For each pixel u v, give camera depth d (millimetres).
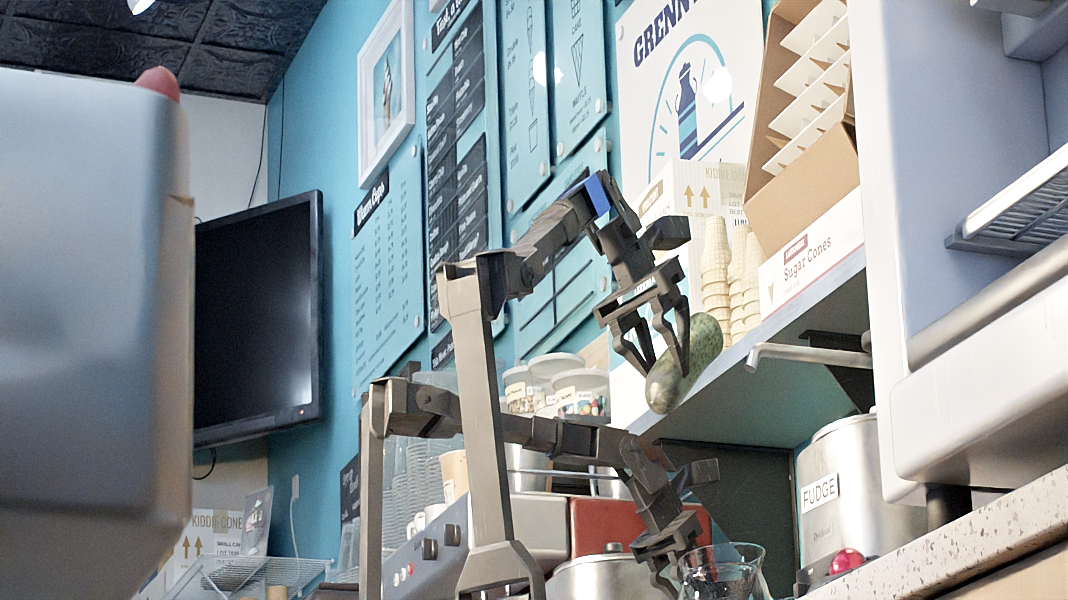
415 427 2704
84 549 855
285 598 5882
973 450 1793
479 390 2255
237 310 6201
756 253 3075
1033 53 2047
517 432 2726
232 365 6169
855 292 2797
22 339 818
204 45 6606
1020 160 2028
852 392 2940
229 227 6279
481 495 2249
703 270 3211
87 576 897
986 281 1976
